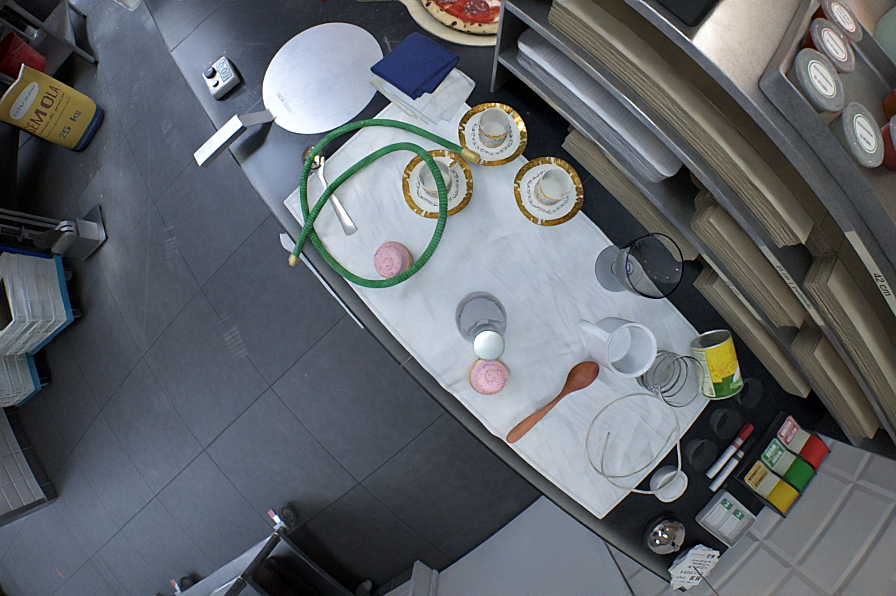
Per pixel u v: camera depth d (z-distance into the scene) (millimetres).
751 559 375
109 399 1264
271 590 872
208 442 1257
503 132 565
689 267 580
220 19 708
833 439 433
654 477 483
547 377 531
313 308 1432
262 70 669
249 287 1446
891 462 291
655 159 447
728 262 450
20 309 942
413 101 629
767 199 310
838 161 215
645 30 353
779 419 491
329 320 1421
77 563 901
